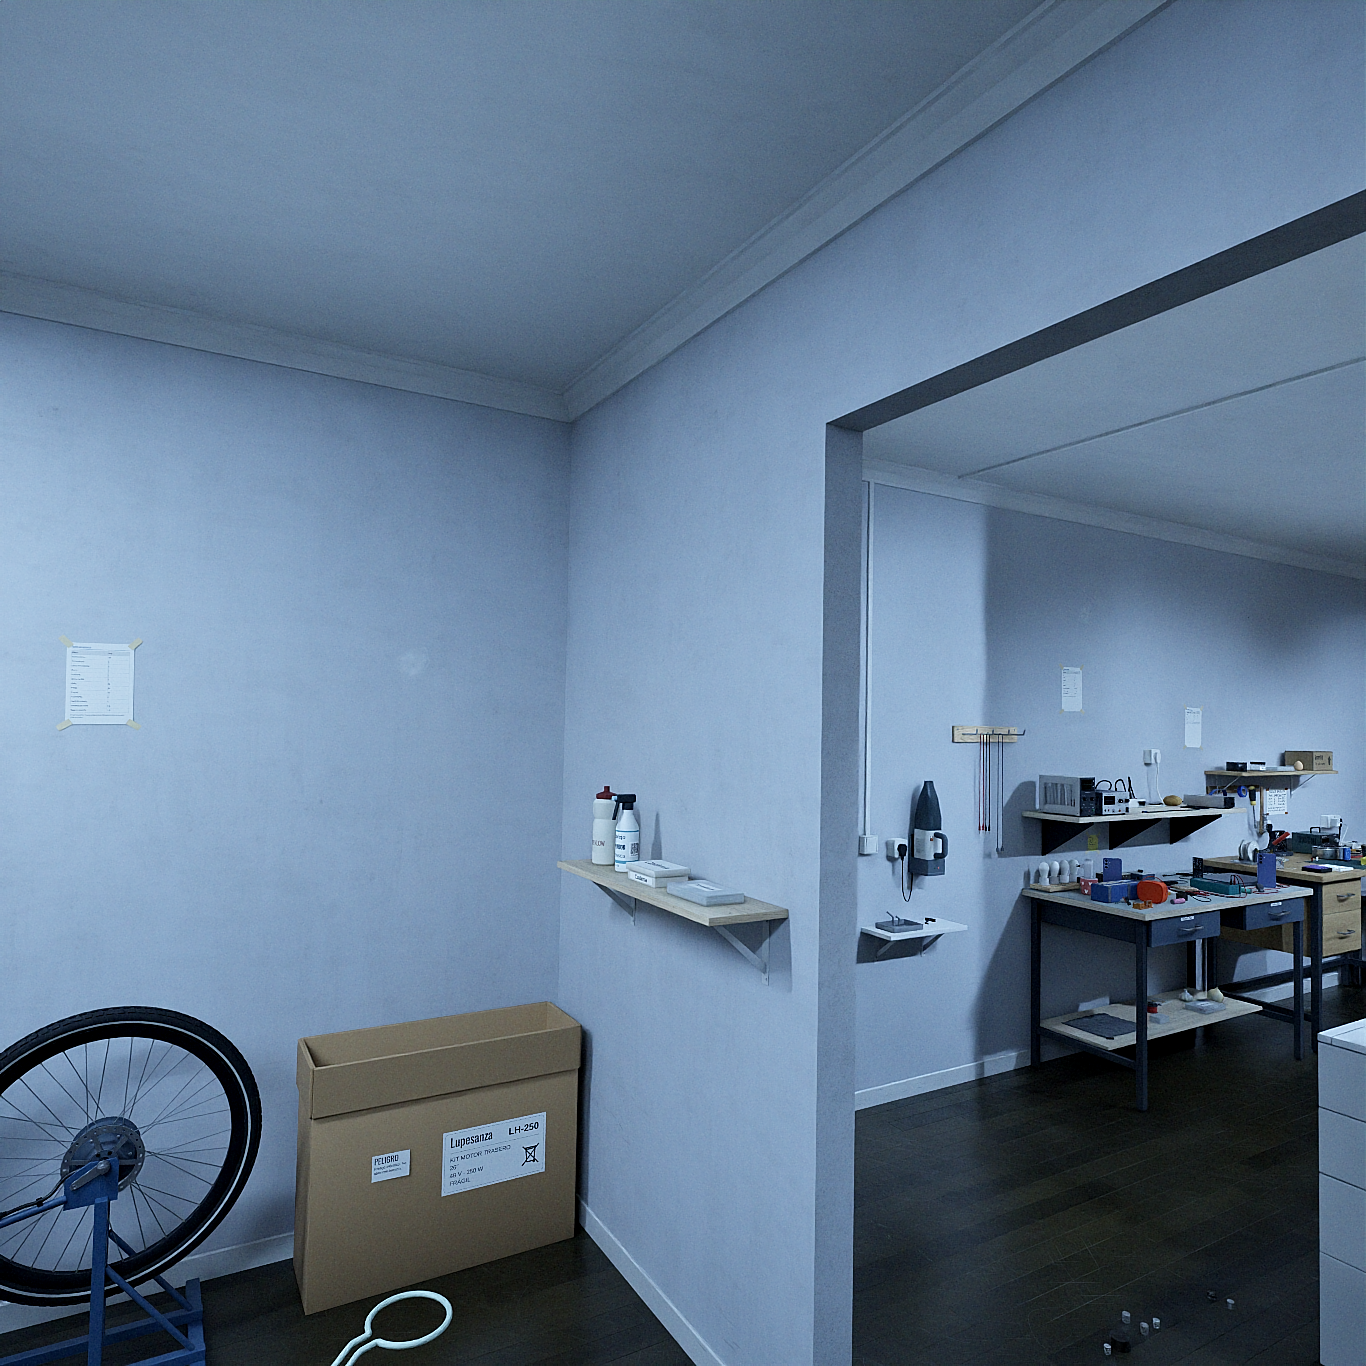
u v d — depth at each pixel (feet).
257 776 8.304
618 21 4.535
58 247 6.855
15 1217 6.250
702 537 7.449
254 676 8.310
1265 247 3.786
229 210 6.307
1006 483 12.974
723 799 7.033
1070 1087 12.640
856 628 6.196
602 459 9.228
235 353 8.256
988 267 4.921
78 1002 7.579
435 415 9.209
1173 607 15.584
